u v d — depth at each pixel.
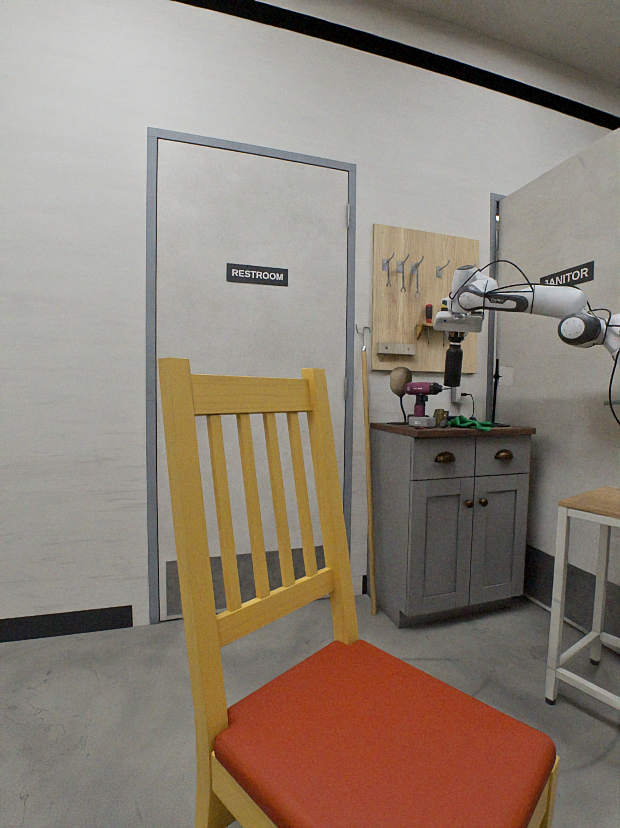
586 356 1.668
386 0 1.912
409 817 0.484
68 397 1.600
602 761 1.059
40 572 1.599
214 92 1.701
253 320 1.803
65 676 1.390
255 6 1.730
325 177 1.867
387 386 2.017
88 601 1.658
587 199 1.646
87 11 1.537
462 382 2.089
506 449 1.764
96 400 1.631
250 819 0.557
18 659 1.468
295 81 1.802
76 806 0.931
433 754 0.574
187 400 0.690
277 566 1.894
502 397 2.147
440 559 1.700
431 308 1.990
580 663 1.482
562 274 1.772
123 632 1.670
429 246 2.023
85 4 1.533
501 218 2.136
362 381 1.934
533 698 1.309
